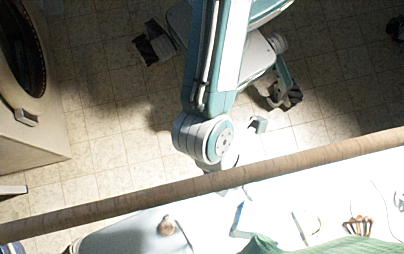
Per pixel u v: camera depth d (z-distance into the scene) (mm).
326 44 1877
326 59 1863
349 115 1815
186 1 1407
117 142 1777
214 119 514
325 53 1869
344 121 1809
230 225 839
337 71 1853
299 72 1849
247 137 632
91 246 829
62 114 1749
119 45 1861
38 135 1394
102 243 830
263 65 1367
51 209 1719
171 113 1805
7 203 1721
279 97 1656
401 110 1823
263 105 1818
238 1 479
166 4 1902
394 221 848
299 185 859
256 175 257
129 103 1810
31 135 1330
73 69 1836
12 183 1737
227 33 481
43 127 1463
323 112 1816
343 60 1863
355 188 859
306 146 1786
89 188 1738
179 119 533
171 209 845
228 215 842
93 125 1789
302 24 1894
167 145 1777
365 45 1879
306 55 1865
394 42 1884
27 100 1245
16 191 1622
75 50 1853
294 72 1849
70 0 1899
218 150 523
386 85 1844
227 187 257
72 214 250
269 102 1754
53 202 1724
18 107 1219
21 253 1633
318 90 1835
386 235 842
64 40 1861
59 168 1752
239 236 836
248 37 1378
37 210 1717
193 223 838
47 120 1525
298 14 1903
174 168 1759
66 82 1824
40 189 1734
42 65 1513
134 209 253
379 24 1899
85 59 1846
